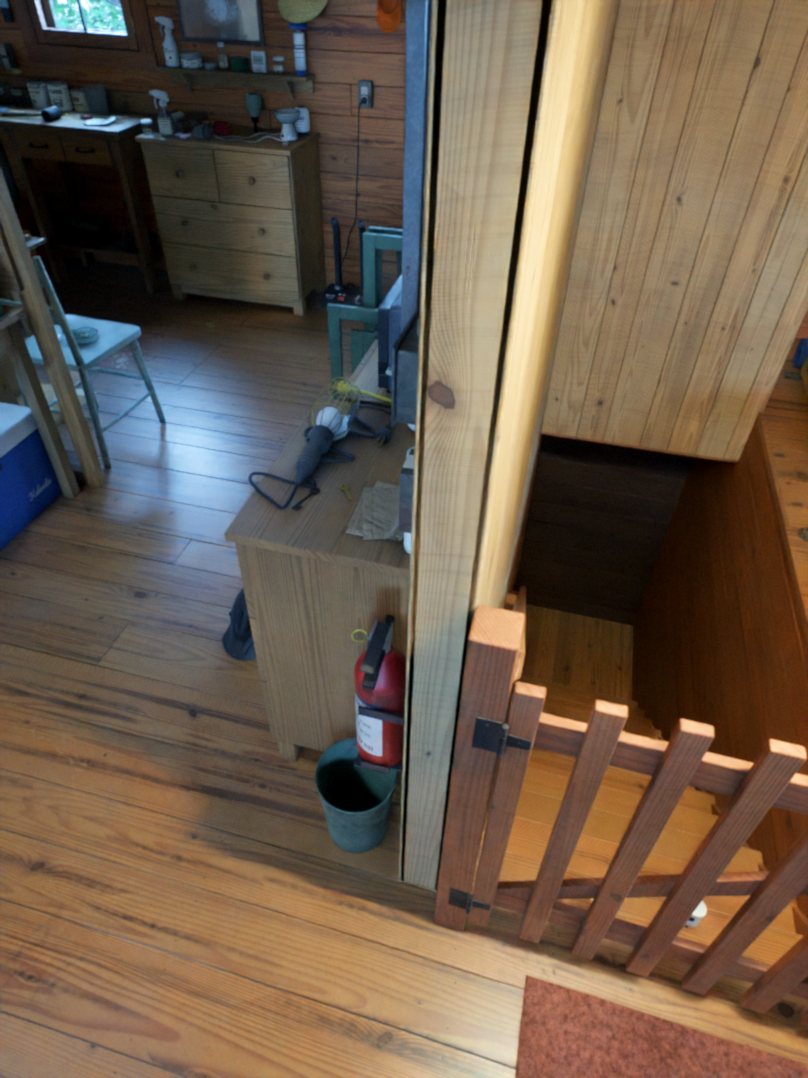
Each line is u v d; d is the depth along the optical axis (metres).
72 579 2.413
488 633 0.948
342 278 4.282
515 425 1.112
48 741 1.938
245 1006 1.472
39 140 3.802
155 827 1.756
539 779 2.714
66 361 2.655
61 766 1.881
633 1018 1.460
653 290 3.085
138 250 4.085
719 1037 1.439
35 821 1.767
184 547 2.543
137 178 4.234
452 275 0.701
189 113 3.883
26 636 2.220
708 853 1.113
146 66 3.802
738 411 3.332
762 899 1.155
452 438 0.825
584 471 4.850
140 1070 1.392
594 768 1.051
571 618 5.707
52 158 3.847
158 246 4.275
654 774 1.042
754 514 3.069
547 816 2.398
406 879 1.651
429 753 1.277
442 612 1.024
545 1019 1.456
